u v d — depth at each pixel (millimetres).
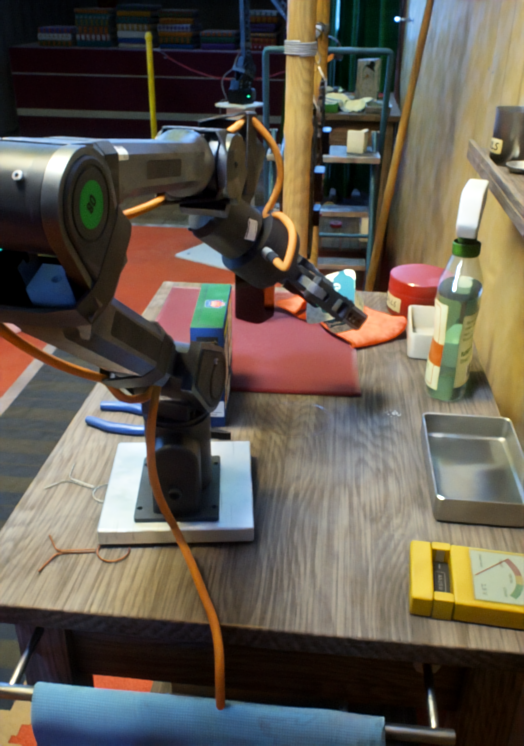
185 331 1077
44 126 6421
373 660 644
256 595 609
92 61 6125
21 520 691
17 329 2842
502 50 1273
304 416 869
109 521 661
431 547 637
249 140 689
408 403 900
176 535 629
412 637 572
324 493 736
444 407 893
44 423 2259
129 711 572
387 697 665
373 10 3750
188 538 658
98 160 390
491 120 1331
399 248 3086
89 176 381
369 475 764
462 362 880
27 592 609
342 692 668
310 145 1193
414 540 642
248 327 1093
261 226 733
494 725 645
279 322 1111
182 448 634
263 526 689
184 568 637
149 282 3372
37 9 7052
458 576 602
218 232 693
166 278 3423
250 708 569
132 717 572
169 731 570
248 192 709
